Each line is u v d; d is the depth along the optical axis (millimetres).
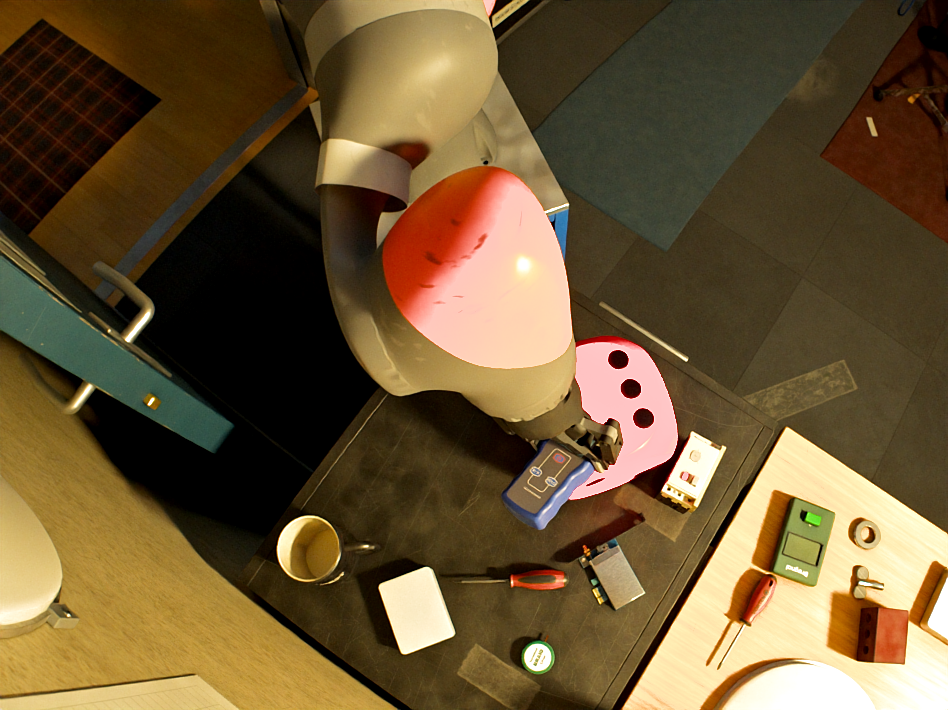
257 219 1815
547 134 2089
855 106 2405
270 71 1967
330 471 829
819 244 2179
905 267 2228
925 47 2610
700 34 2357
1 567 323
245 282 1755
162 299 1687
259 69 1962
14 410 681
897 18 2641
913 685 904
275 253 1798
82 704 306
